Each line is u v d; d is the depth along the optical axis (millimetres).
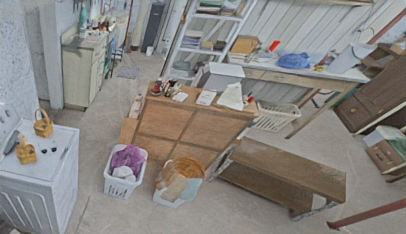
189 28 2671
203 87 2304
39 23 2536
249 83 2953
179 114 1924
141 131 2227
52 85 2978
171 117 1976
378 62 3975
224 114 1783
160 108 1937
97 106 3406
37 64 2996
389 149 2523
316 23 2282
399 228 2053
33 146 1103
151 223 2060
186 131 2048
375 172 2530
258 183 2182
